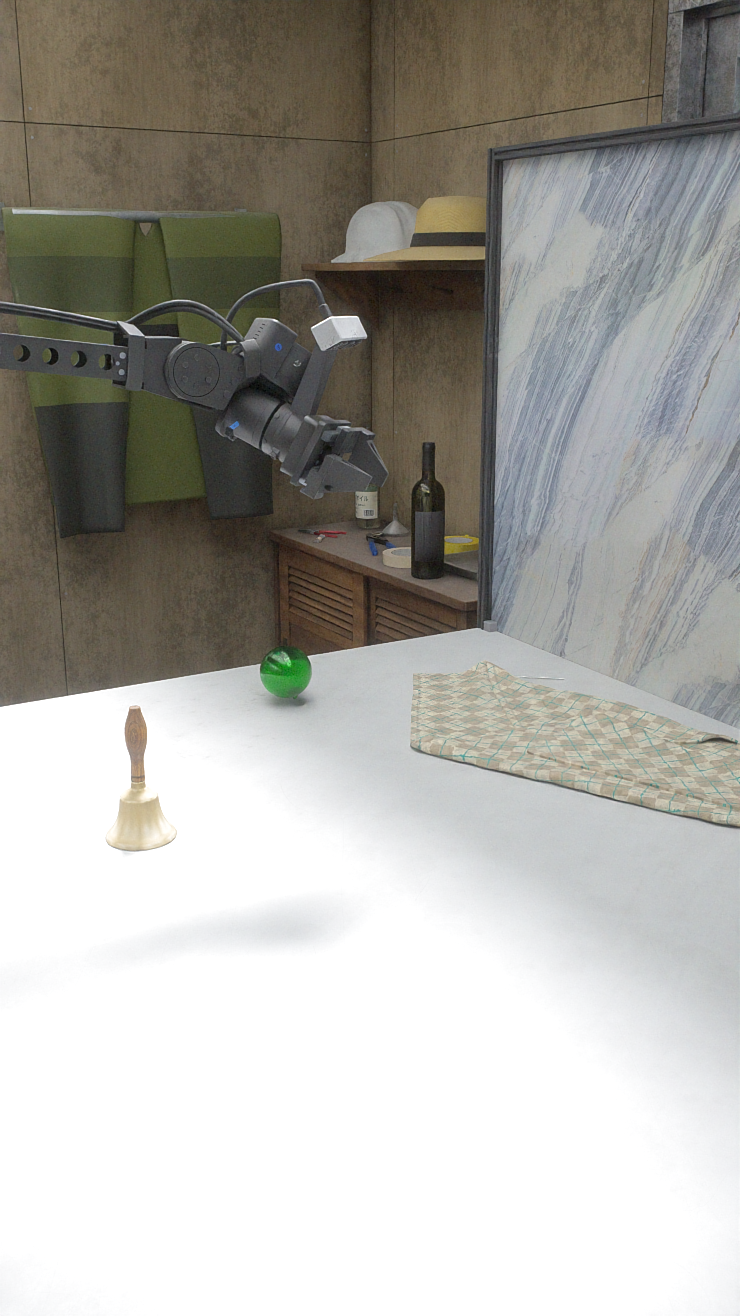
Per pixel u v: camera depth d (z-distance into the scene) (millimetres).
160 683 2017
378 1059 1052
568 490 2068
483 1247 849
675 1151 941
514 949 1222
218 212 2951
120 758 1706
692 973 1179
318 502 3441
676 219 1772
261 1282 820
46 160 2850
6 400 2933
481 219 2598
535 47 2678
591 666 2082
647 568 1929
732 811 1509
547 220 2015
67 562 3106
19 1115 983
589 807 1545
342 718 1856
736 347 1710
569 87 2609
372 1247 849
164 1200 892
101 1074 1033
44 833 1478
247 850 1433
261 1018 1110
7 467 2972
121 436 2913
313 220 3230
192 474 3093
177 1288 815
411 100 3084
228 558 3337
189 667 3355
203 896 1327
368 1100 1000
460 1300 805
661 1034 1085
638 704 1913
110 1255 843
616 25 2471
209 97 3011
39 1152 941
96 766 1678
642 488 1913
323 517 3460
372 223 2959
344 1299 806
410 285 3175
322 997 1142
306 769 1666
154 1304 802
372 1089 1013
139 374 1228
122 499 2944
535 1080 1024
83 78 2849
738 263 1685
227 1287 816
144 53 2906
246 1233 861
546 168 1998
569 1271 828
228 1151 942
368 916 1285
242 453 3081
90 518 2949
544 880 1360
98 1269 831
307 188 3200
